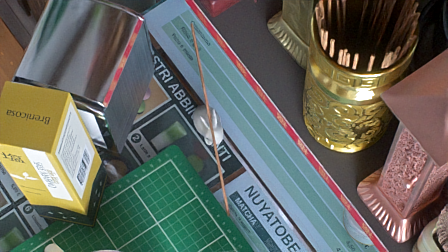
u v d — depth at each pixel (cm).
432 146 79.0
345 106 92.5
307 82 96.0
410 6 86.0
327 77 89.8
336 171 104.0
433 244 94.4
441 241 90.3
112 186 118.3
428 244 94.4
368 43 95.1
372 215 102.5
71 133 101.4
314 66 91.3
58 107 97.9
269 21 108.3
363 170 104.0
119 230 116.7
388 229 101.3
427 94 79.4
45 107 97.9
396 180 94.9
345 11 90.7
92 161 110.8
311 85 94.5
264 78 107.2
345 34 94.1
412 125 79.6
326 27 93.4
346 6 91.7
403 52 85.8
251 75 107.4
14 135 97.1
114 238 116.4
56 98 98.2
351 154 104.5
